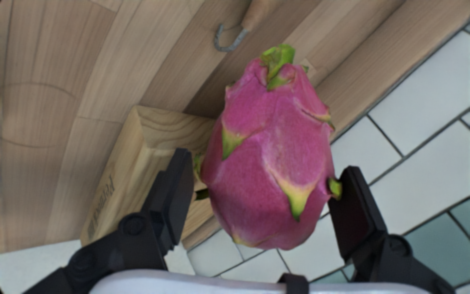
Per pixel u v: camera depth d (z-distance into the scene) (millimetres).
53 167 170
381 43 240
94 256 63
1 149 130
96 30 108
